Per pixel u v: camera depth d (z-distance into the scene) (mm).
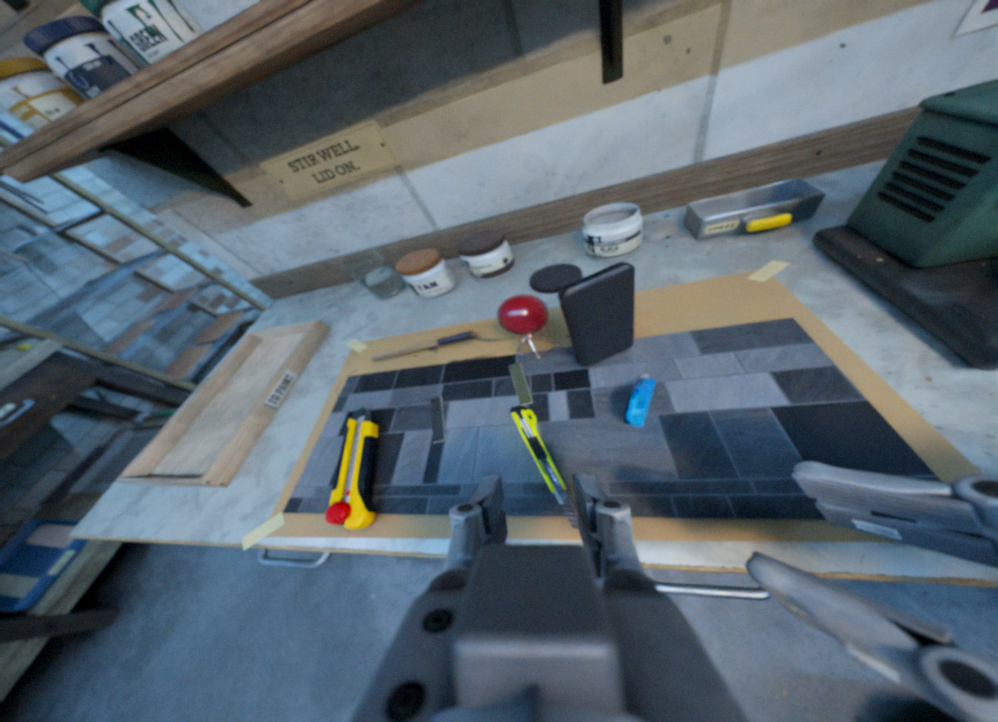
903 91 412
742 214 424
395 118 457
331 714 846
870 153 461
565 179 526
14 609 1067
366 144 485
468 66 403
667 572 843
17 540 1327
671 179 502
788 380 288
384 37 382
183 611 1161
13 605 1120
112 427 1781
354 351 530
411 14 364
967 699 76
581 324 290
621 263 257
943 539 120
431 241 621
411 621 88
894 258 314
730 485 247
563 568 81
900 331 292
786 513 226
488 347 440
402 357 481
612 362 359
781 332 323
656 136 466
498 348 433
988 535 114
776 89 414
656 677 68
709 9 355
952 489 111
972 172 237
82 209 1840
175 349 2123
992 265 279
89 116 356
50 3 366
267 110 451
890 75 399
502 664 60
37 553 1264
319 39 315
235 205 587
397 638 84
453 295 560
